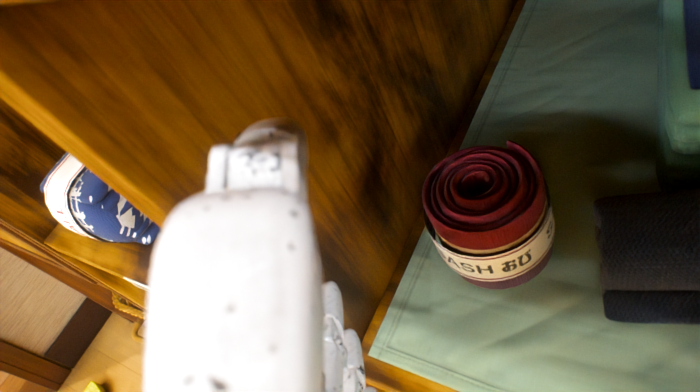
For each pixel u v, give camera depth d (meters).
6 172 0.457
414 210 0.332
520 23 0.410
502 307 0.279
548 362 0.254
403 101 0.298
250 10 0.192
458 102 0.363
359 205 0.276
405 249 0.327
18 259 1.113
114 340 1.250
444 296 0.296
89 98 0.148
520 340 0.265
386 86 0.280
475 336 0.276
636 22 0.363
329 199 0.253
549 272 0.281
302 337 0.055
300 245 0.060
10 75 0.131
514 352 0.263
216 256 0.057
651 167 0.294
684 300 0.222
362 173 0.274
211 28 0.179
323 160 0.244
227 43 0.186
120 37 0.152
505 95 0.370
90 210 0.387
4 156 0.454
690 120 0.224
